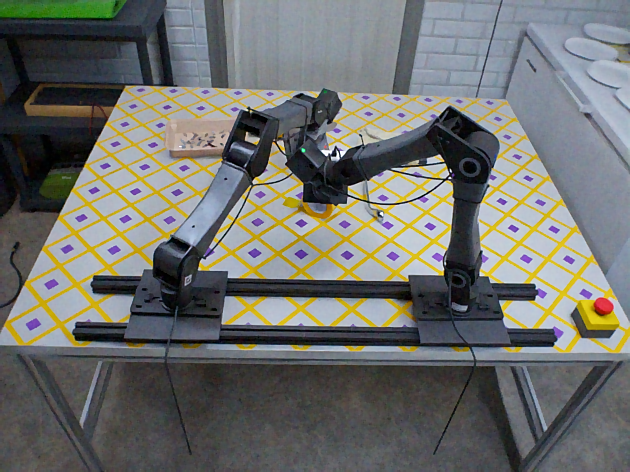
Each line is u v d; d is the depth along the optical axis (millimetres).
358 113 1794
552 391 1876
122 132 1640
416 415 1784
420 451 1692
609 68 1869
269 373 1874
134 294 1174
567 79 1863
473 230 987
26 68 2333
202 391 1808
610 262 1598
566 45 1987
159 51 2301
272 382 1849
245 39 2274
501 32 2278
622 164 1553
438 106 1859
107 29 1788
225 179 1092
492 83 2447
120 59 2324
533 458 1539
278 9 2189
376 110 1815
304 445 1688
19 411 1715
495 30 2272
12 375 1810
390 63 2367
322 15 2211
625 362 1171
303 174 1086
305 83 2425
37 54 2291
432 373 1908
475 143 876
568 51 1976
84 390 1785
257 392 1817
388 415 1779
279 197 1446
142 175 1487
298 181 1503
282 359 1137
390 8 2197
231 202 1084
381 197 1469
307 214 1401
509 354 1118
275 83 2418
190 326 1075
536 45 2113
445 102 1883
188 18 2205
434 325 1109
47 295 1158
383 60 2357
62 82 2361
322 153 1090
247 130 1116
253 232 1340
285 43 2288
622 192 1545
